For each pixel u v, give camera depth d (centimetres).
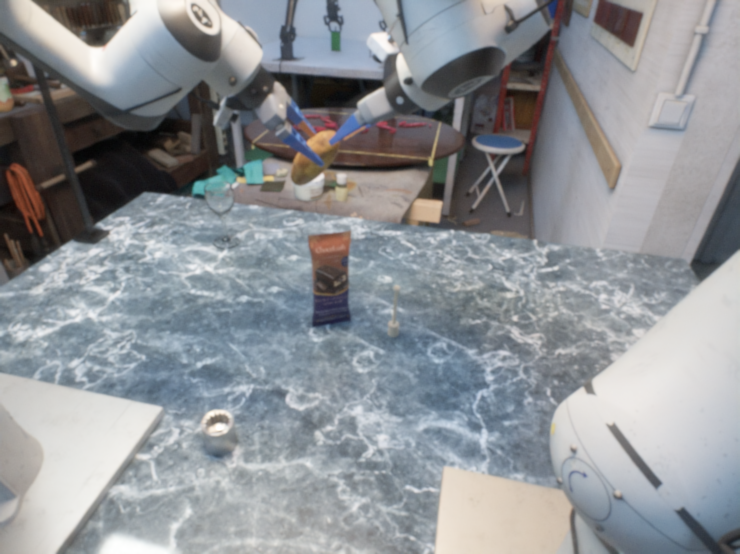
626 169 128.2
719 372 23.2
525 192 354.0
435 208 156.8
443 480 63.0
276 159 184.5
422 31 46.8
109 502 60.8
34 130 190.3
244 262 110.1
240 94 68.3
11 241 214.6
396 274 107.4
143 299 97.3
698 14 105.7
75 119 215.2
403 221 309.1
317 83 478.9
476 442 69.9
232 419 66.9
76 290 99.3
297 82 405.2
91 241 114.6
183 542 56.9
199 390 77.1
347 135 71.9
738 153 117.9
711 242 267.0
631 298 101.6
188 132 327.4
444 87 49.4
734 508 22.5
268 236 120.7
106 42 295.7
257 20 332.5
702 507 22.5
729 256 269.6
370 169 177.9
